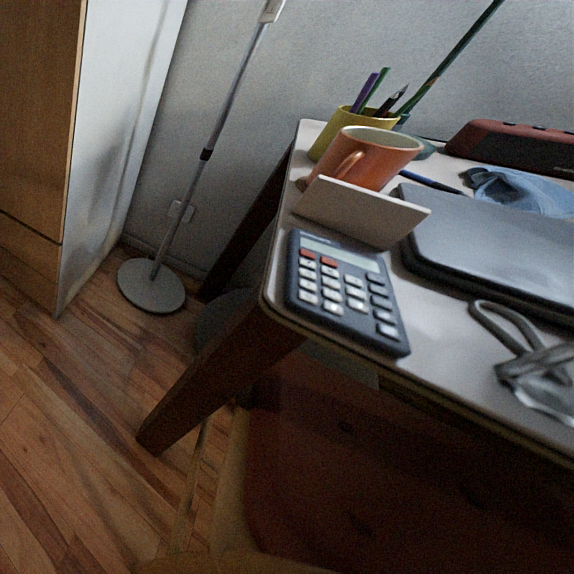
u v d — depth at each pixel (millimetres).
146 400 830
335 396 437
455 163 514
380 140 409
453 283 298
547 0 471
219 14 756
